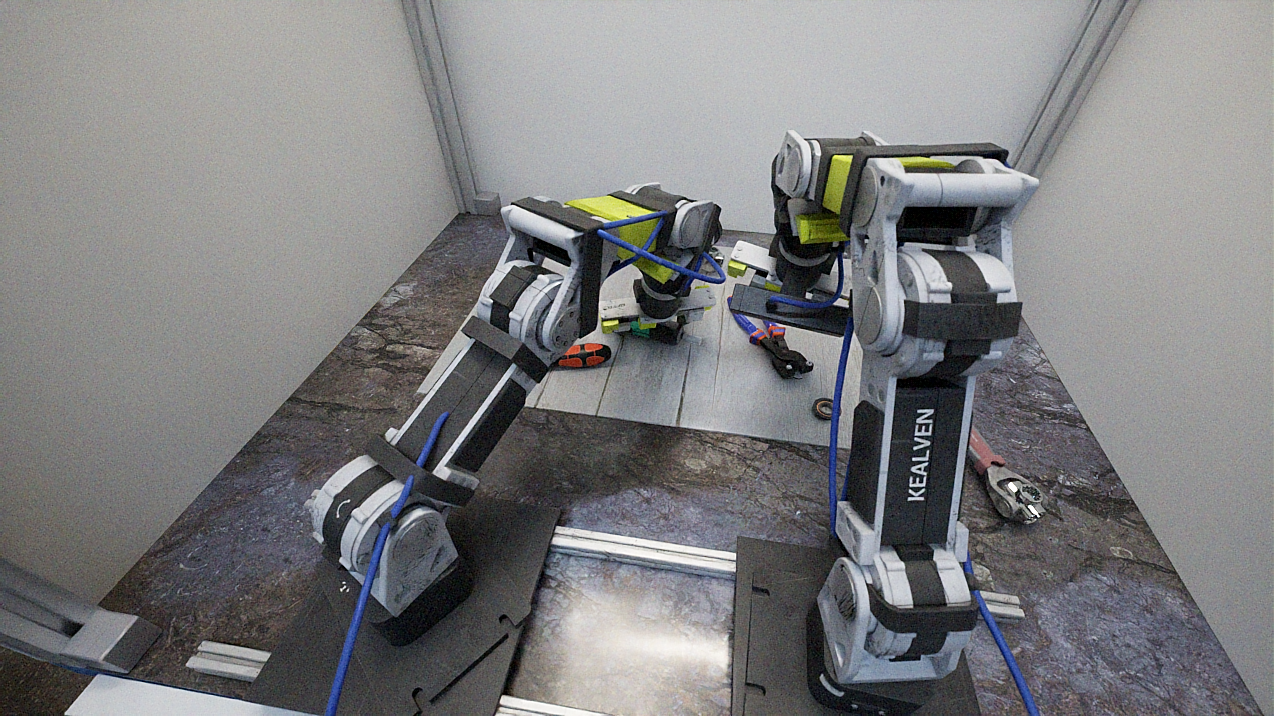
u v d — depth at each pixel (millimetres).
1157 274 600
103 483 475
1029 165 834
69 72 417
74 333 440
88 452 461
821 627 404
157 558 517
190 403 547
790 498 586
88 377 454
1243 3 537
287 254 647
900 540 338
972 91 809
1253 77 517
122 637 434
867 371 342
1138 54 669
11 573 388
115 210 459
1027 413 692
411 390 692
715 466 615
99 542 478
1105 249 685
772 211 995
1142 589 521
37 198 407
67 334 436
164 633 467
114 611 479
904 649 326
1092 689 454
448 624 446
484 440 410
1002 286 278
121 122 456
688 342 776
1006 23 745
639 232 477
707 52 825
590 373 722
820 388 713
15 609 400
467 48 874
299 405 668
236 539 533
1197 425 531
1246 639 463
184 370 537
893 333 296
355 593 408
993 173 301
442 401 412
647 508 572
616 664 458
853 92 834
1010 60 774
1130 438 610
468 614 452
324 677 422
